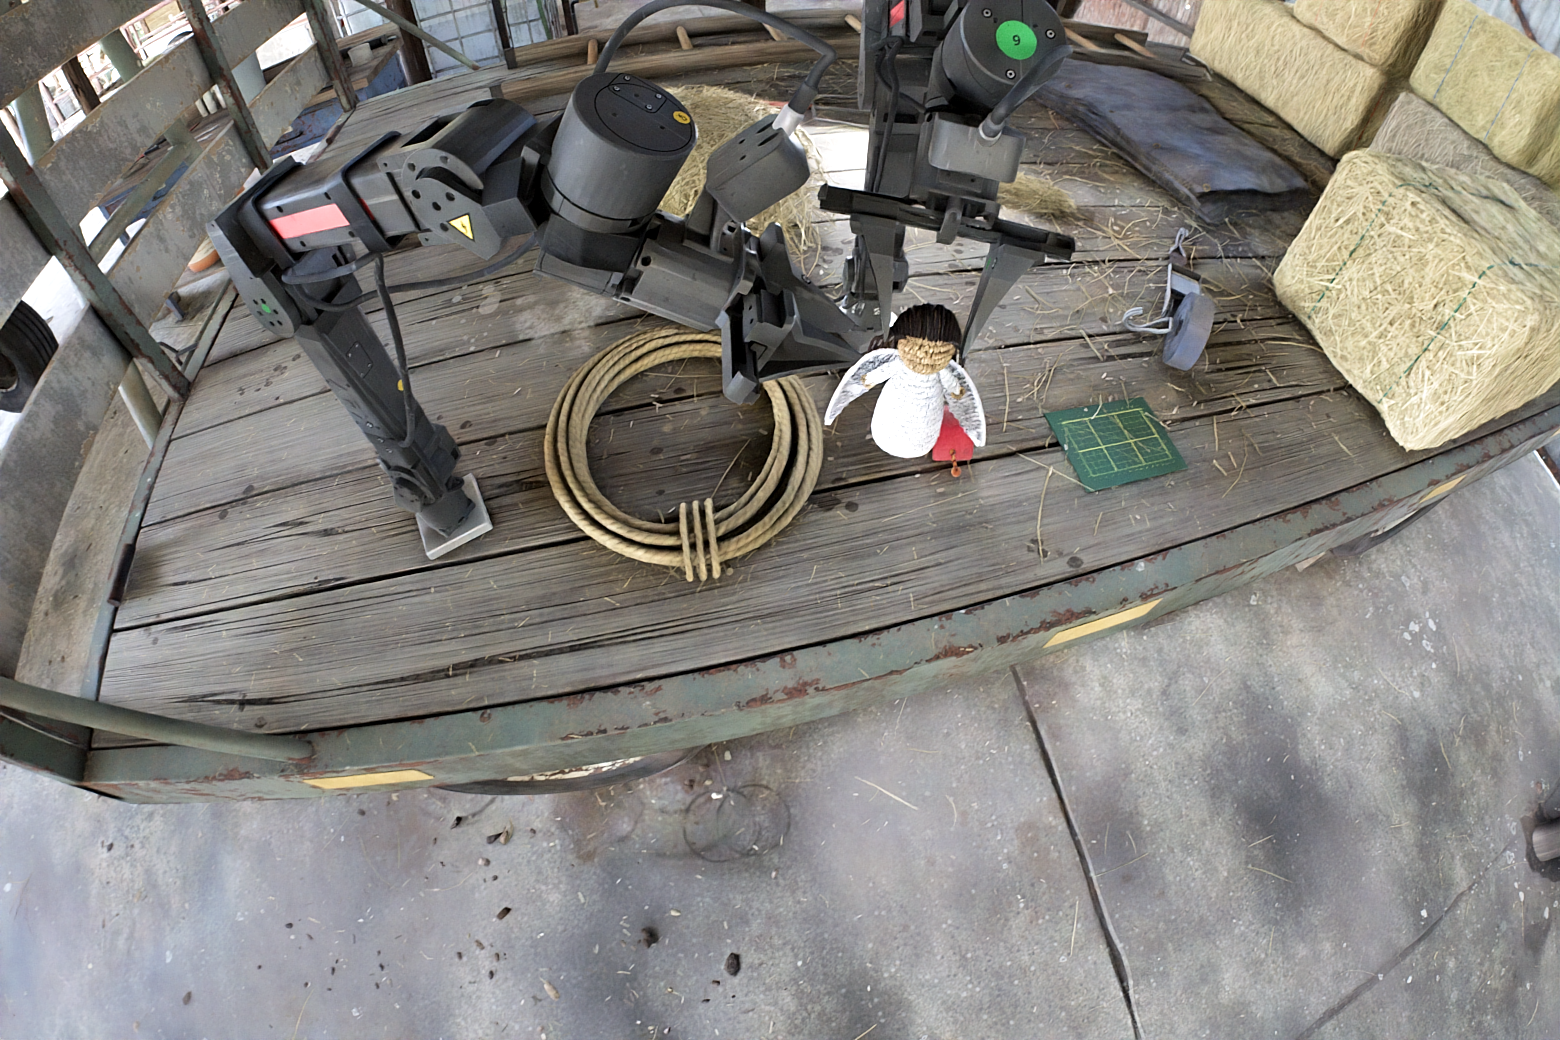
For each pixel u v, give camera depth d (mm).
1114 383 863
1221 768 1372
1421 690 1427
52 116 6224
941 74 326
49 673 1386
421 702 606
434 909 1193
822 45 250
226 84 929
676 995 1128
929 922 1219
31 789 1144
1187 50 2030
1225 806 1315
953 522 735
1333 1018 953
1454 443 828
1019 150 282
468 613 666
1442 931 1005
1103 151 1311
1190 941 1138
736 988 1141
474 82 1598
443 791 1355
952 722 1479
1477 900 1025
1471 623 1538
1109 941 1166
